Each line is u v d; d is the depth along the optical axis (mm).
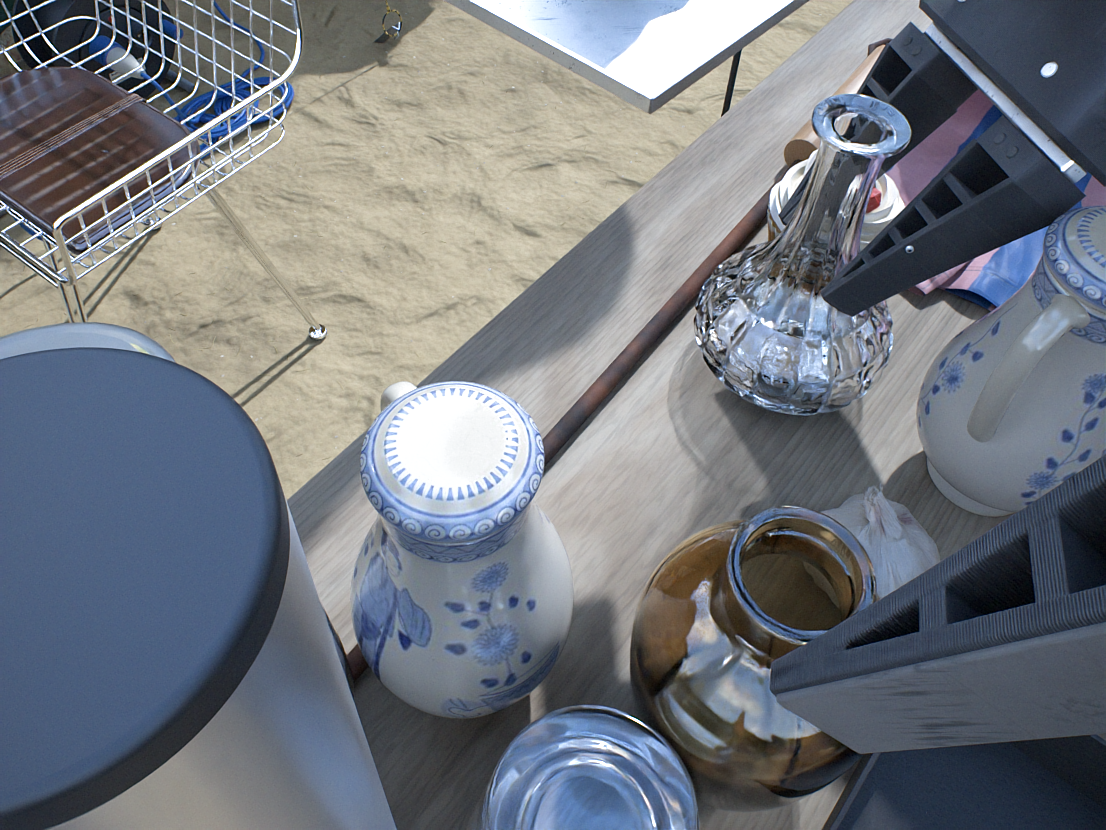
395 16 2519
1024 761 345
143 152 1428
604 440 432
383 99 2292
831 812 332
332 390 1728
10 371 105
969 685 106
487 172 2129
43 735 81
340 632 371
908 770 342
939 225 354
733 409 445
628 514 408
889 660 109
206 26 2463
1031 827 331
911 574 353
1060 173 332
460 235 1996
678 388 452
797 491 417
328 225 2004
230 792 100
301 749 113
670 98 592
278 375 1745
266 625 93
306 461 1631
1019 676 102
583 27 620
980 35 365
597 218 2040
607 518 406
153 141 1445
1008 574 107
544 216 2041
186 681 84
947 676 105
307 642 108
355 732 143
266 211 2025
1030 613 97
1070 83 323
